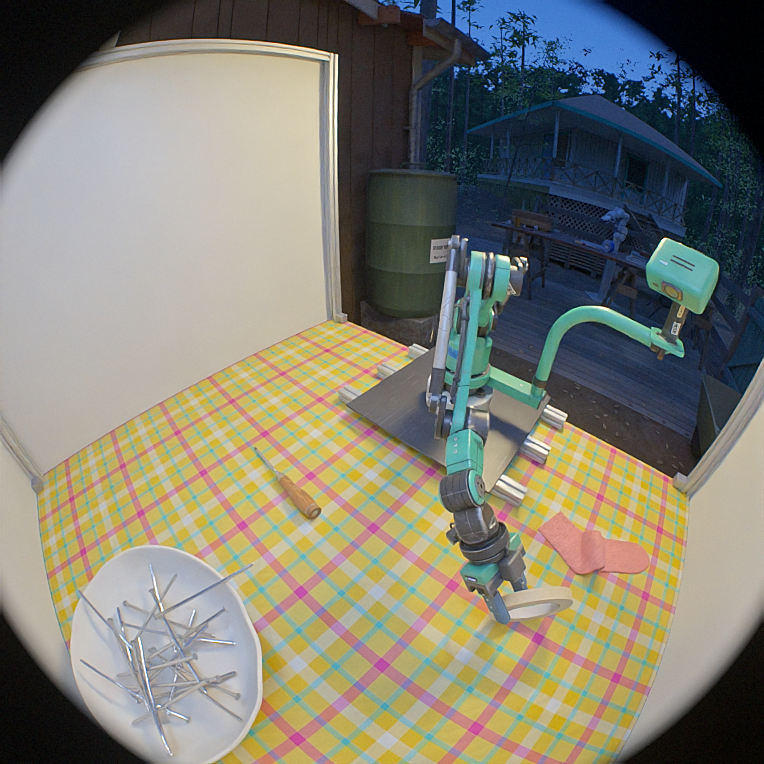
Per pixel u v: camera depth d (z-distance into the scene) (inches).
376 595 16.31
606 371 89.49
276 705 10.53
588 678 10.76
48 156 10.66
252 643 10.48
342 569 17.59
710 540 13.12
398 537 19.49
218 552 17.62
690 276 10.01
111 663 8.03
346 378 33.16
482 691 11.40
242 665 10.00
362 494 22.17
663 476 22.01
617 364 93.31
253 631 10.61
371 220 66.75
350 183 70.10
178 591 12.38
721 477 15.46
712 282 9.31
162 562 12.79
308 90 24.73
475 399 25.67
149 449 24.06
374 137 67.48
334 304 42.05
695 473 18.93
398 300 74.54
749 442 12.97
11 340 14.22
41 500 17.23
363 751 8.82
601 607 14.26
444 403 14.81
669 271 10.89
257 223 29.57
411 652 13.52
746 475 11.98
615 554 16.94
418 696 11.44
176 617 11.34
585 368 90.24
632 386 83.27
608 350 100.83
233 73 18.35
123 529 17.51
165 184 20.40
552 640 13.23
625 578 15.48
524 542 18.81
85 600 9.33
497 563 12.06
